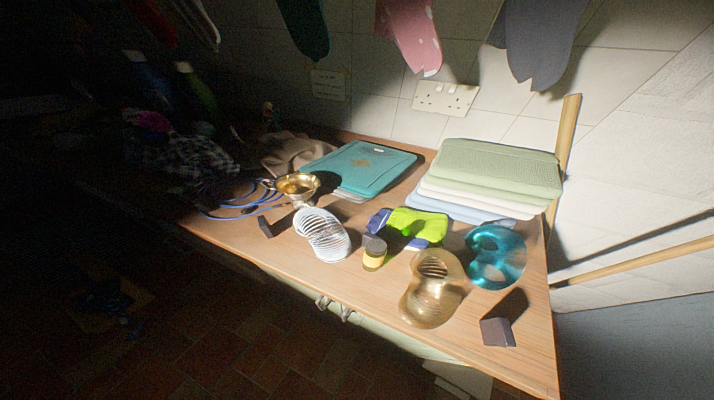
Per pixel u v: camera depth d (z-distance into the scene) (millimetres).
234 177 559
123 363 879
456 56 455
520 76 266
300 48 354
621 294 815
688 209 506
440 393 848
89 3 774
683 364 612
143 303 1051
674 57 347
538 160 426
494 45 265
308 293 661
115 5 727
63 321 991
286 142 609
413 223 427
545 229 586
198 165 538
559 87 425
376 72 548
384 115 633
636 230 598
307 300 876
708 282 629
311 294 648
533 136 512
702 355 588
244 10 564
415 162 623
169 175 567
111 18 782
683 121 398
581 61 386
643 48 347
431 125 596
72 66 1144
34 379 829
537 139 514
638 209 552
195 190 521
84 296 1054
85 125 804
